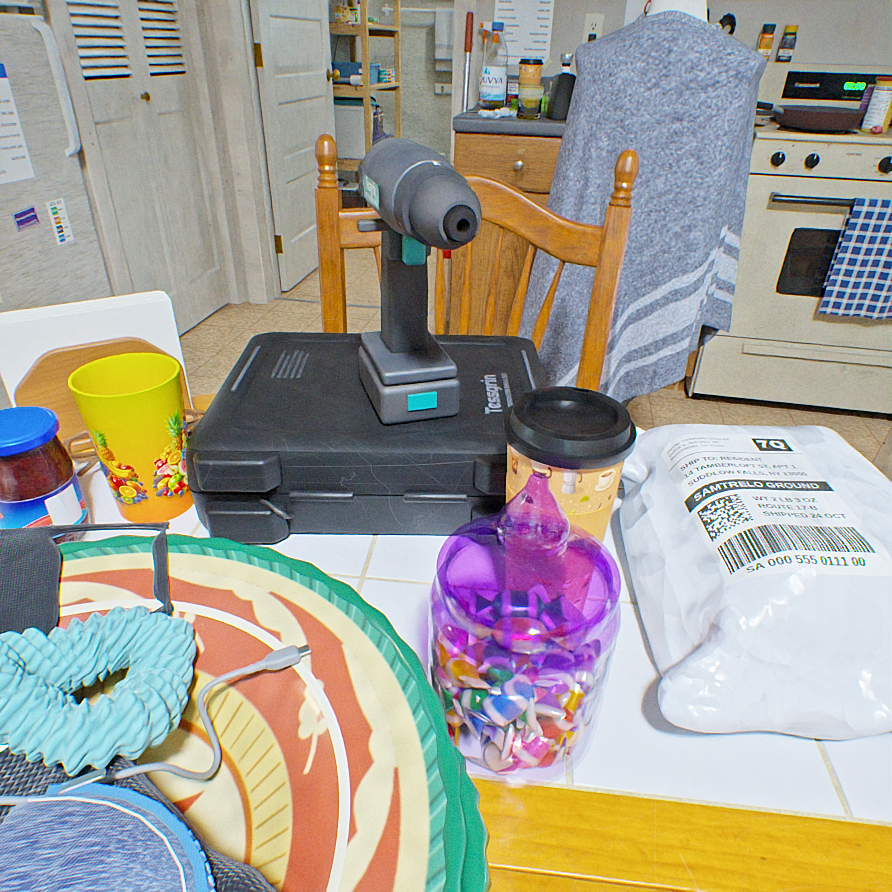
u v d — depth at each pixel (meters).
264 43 2.813
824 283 2.068
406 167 0.424
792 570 0.395
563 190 1.283
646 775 0.375
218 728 0.364
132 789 0.293
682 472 0.496
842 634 0.387
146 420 0.505
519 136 2.085
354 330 2.967
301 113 3.280
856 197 1.917
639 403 2.427
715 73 1.080
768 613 0.383
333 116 3.709
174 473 0.545
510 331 0.998
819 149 1.917
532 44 2.471
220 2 2.586
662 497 0.507
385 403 0.524
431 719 0.321
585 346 0.955
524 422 0.391
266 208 3.081
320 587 0.400
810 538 0.412
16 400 0.602
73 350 0.608
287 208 3.238
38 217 1.903
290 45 3.069
